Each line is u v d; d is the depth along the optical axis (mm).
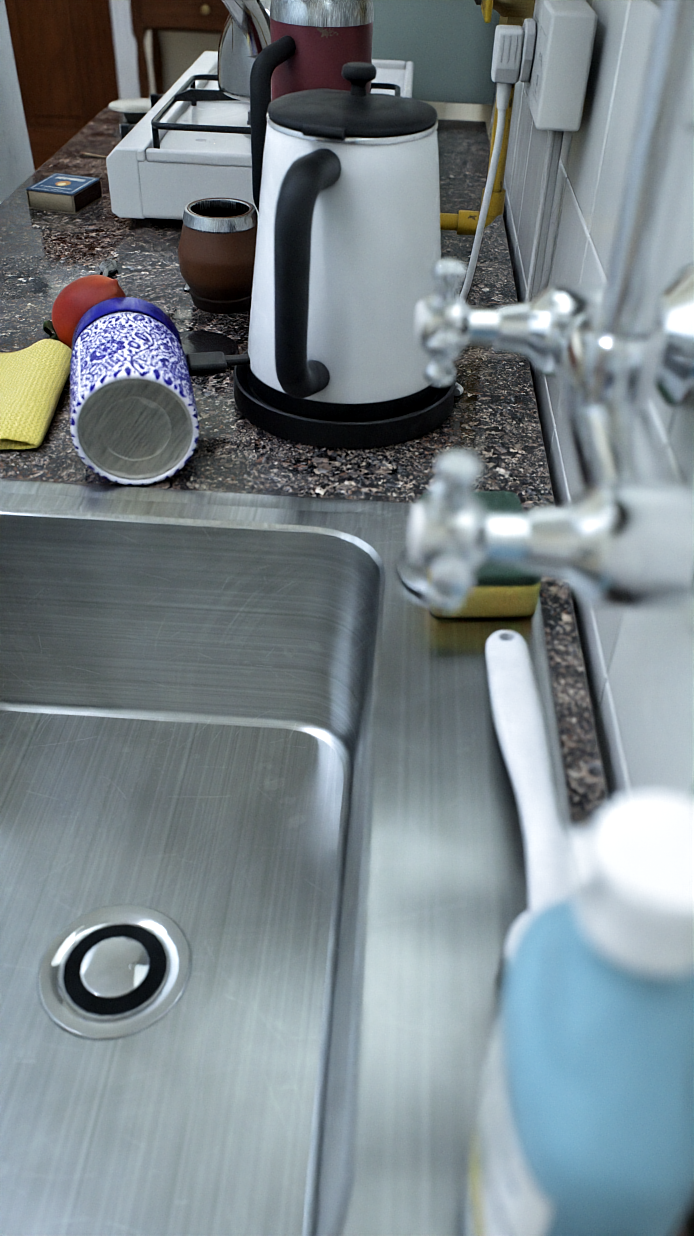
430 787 501
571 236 783
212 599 714
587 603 301
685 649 428
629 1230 230
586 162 736
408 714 540
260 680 754
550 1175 228
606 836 206
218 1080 557
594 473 322
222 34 1126
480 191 1301
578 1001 221
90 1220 500
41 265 1044
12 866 664
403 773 507
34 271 1030
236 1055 569
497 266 1088
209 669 750
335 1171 403
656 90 292
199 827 694
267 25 1071
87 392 662
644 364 337
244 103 1297
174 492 703
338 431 755
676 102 291
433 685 559
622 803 213
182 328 931
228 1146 530
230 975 607
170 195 1108
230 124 1213
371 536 672
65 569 706
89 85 3872
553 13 681
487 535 296
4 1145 527
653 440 337
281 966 613
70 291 828
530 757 477
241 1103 548
